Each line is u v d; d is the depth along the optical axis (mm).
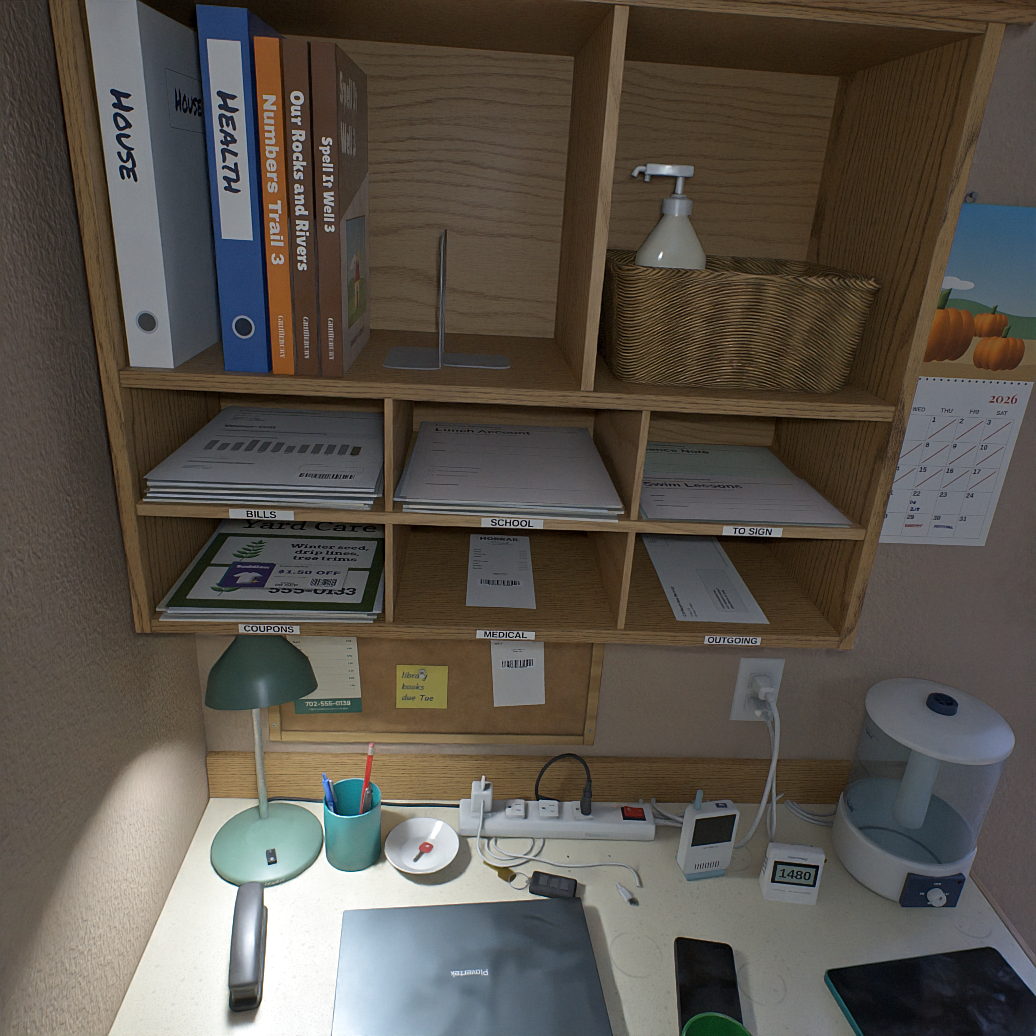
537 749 1288
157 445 836
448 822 1252
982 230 1015
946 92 721
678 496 889
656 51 848
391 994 962
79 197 679
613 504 814
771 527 831
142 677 988
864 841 1149
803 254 1011
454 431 1021
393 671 1206
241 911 1011
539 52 901
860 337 864
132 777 968
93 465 838
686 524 825
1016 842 1419
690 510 851
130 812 965
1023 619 1243
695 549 1079
